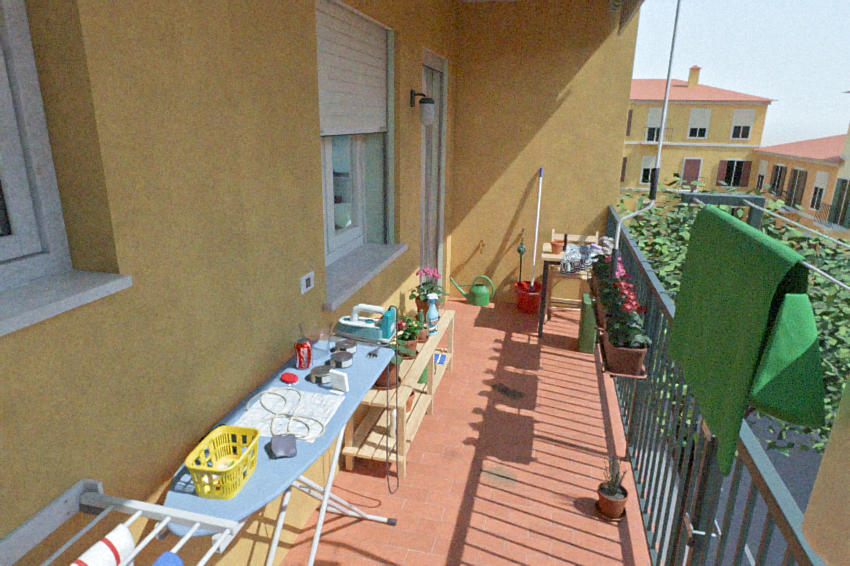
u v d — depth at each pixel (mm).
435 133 4949
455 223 5348
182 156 1432
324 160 2868
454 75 4879
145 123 1294
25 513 1071
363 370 1996
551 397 3589
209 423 1652
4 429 1014
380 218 3558
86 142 1177
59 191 1231
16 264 1143
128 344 1301
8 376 1013
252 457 1396
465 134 5083
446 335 4585
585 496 2648
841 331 7136
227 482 1292
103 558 1023
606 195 4937
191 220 1489
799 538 995
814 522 799
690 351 1154
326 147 2862
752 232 917
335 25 2496
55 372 1111
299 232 2135
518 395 3607
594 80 4694
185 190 1455
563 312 5188
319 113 2413
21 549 1055
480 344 4415
